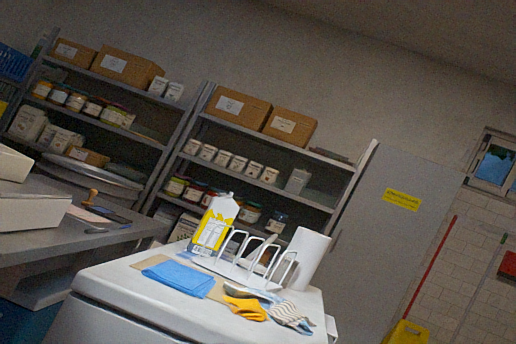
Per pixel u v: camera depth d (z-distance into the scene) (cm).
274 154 392.1
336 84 392.3
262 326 115.9
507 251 364.4
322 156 343.9
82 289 106.6
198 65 404.1
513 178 380.2
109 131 406.4
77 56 369.4
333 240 343.2
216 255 185.7
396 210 341.0
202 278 133.1
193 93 402.5
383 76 389.4
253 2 404.3
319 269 342.5
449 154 379.6
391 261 338.5
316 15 389.4
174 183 354.5
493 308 367.0
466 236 373.1
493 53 338.3
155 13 411.3
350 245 341.9
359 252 340.9
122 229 168.6
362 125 387.7
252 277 159.6
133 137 357.6
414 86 386.5
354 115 388.9
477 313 367.7
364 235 341.6
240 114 354.2
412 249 337.8
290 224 386.3
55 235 127.7
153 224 203.4
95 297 106.3
